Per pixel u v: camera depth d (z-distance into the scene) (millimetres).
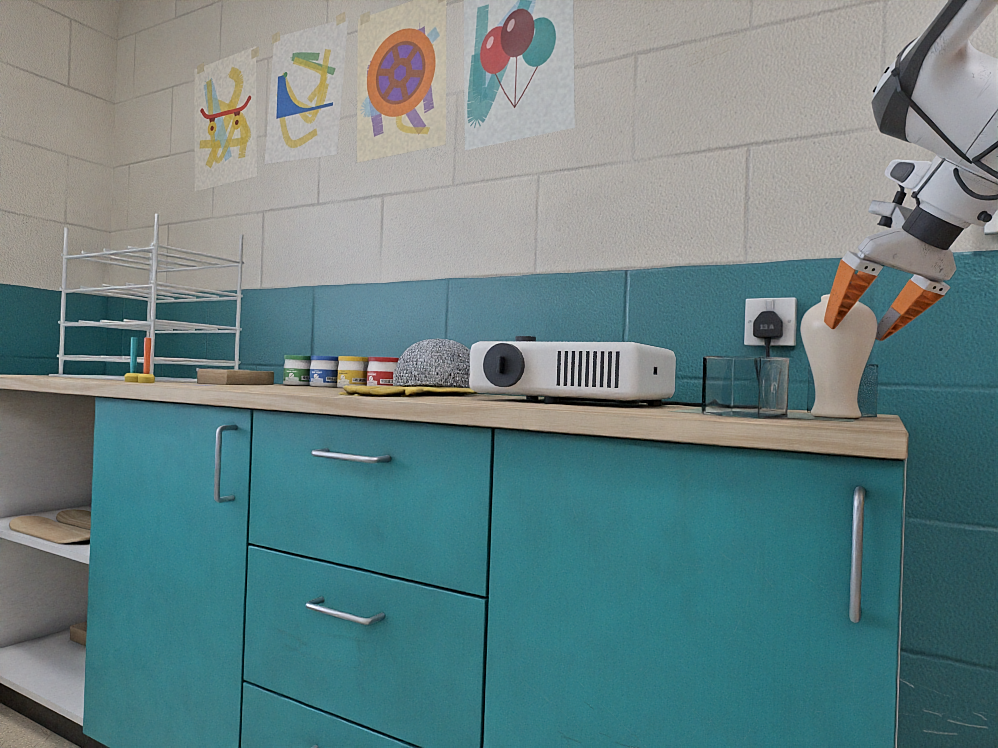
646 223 1374
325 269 1821
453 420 949
